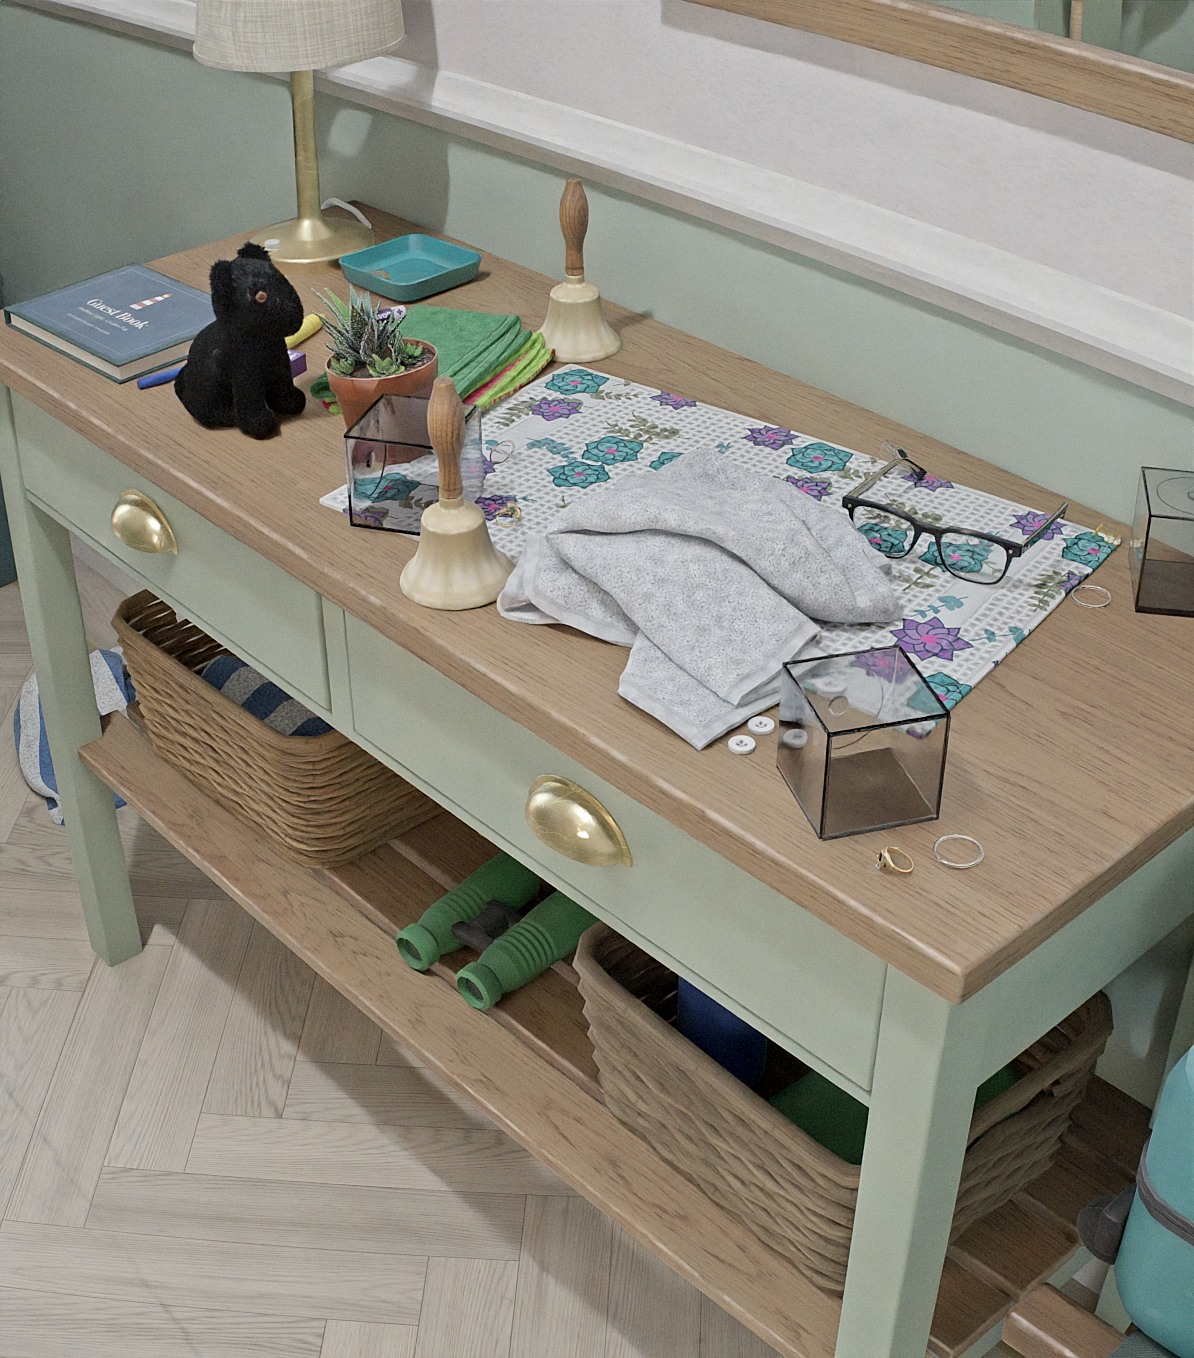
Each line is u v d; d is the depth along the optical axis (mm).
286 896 1845
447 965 1764
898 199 1512
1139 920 1272
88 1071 2067
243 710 1812
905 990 1109
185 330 1726
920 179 1486
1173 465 1407
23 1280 1809
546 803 1299
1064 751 1205
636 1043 1492
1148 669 1285
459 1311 1799
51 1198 1906
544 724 1253
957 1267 1457
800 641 1262
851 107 1509
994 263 1453
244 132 2214
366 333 1475
